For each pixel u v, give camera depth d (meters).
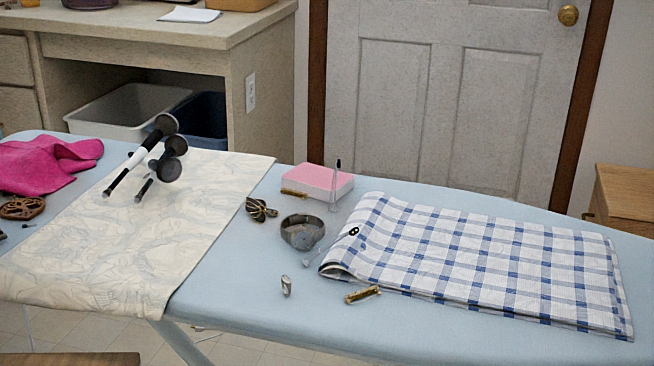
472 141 2.281
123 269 0.704
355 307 0.658
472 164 2.318
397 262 0.726
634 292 0.697
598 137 2.154
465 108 2.238
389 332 0.623
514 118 2.205
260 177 0.931
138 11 1.939
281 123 2.284
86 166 0.935
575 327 0.636
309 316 0.642
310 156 2.462
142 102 2.408
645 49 2.001
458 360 0.596
